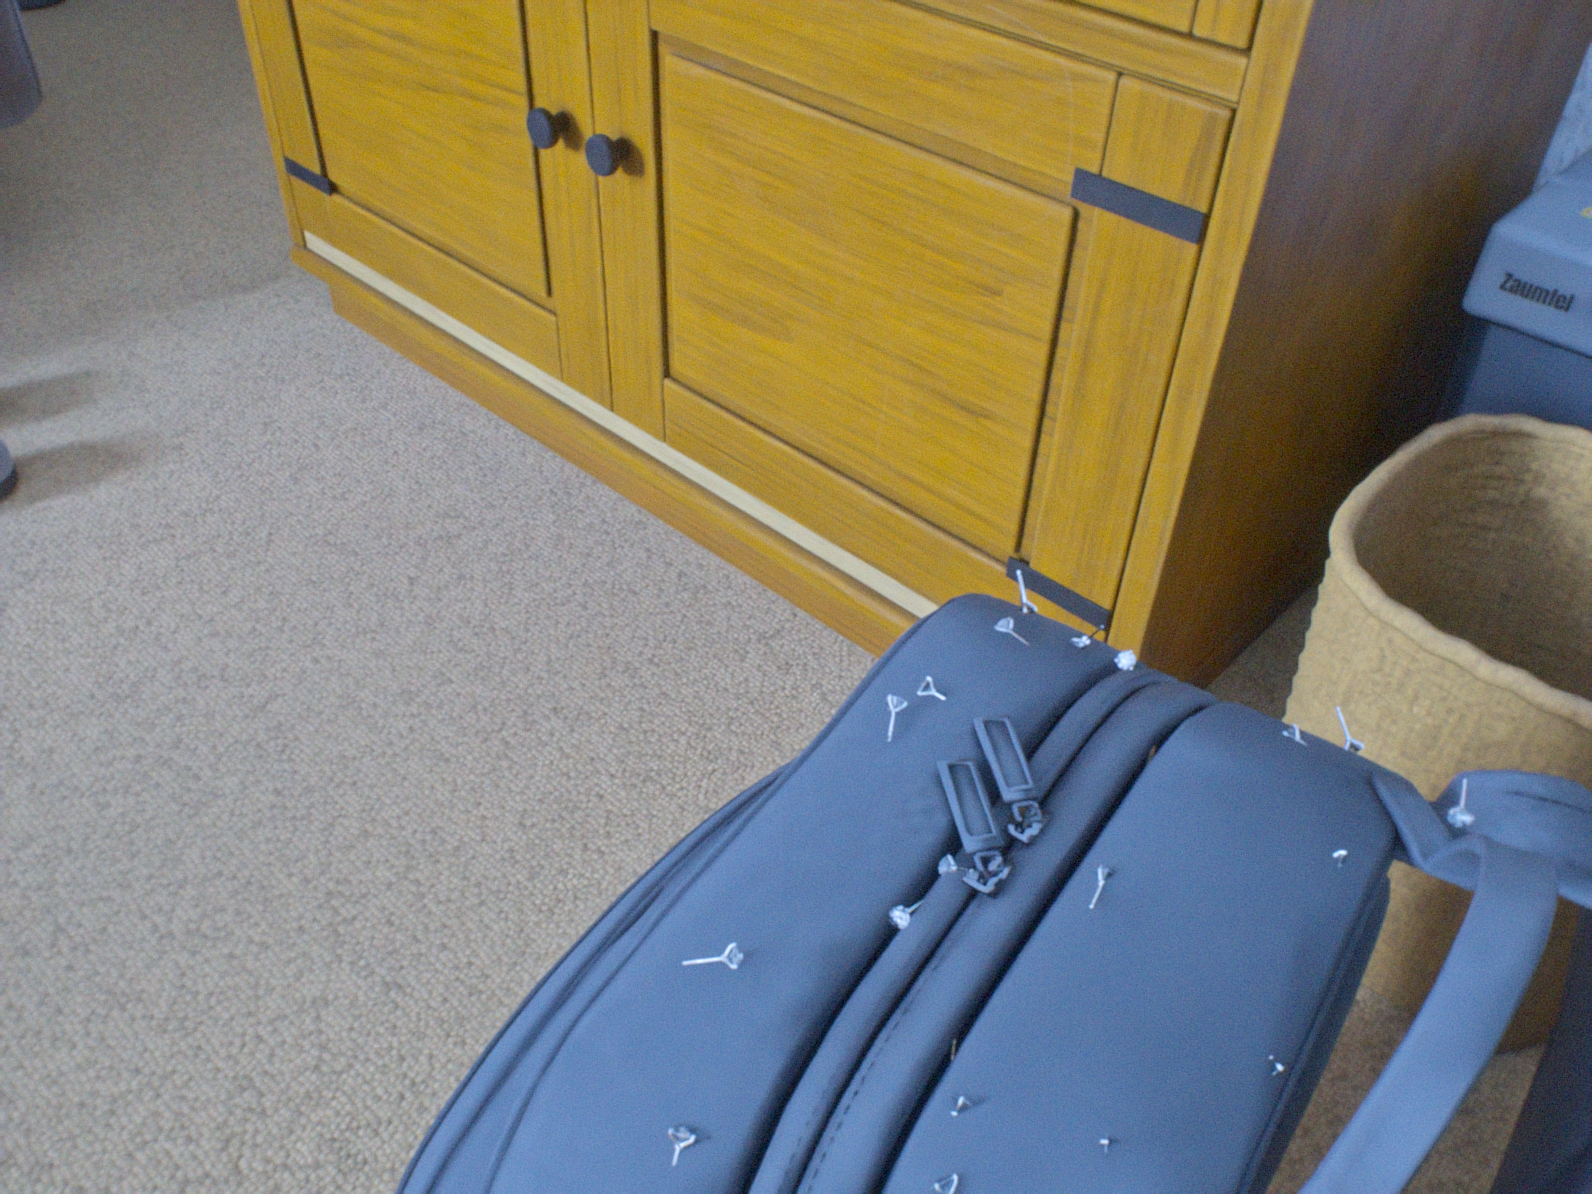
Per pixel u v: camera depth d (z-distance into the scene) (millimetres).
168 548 1096
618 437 1091
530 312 1091
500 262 1089
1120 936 307
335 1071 756
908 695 372
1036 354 753
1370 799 349
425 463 1196
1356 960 381
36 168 1628
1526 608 863
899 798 339
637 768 933
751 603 1067
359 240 1233
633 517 1146
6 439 1203
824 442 915
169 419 1235
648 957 316
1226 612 903
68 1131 725
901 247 785
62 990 789
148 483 1161
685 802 911
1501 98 822
